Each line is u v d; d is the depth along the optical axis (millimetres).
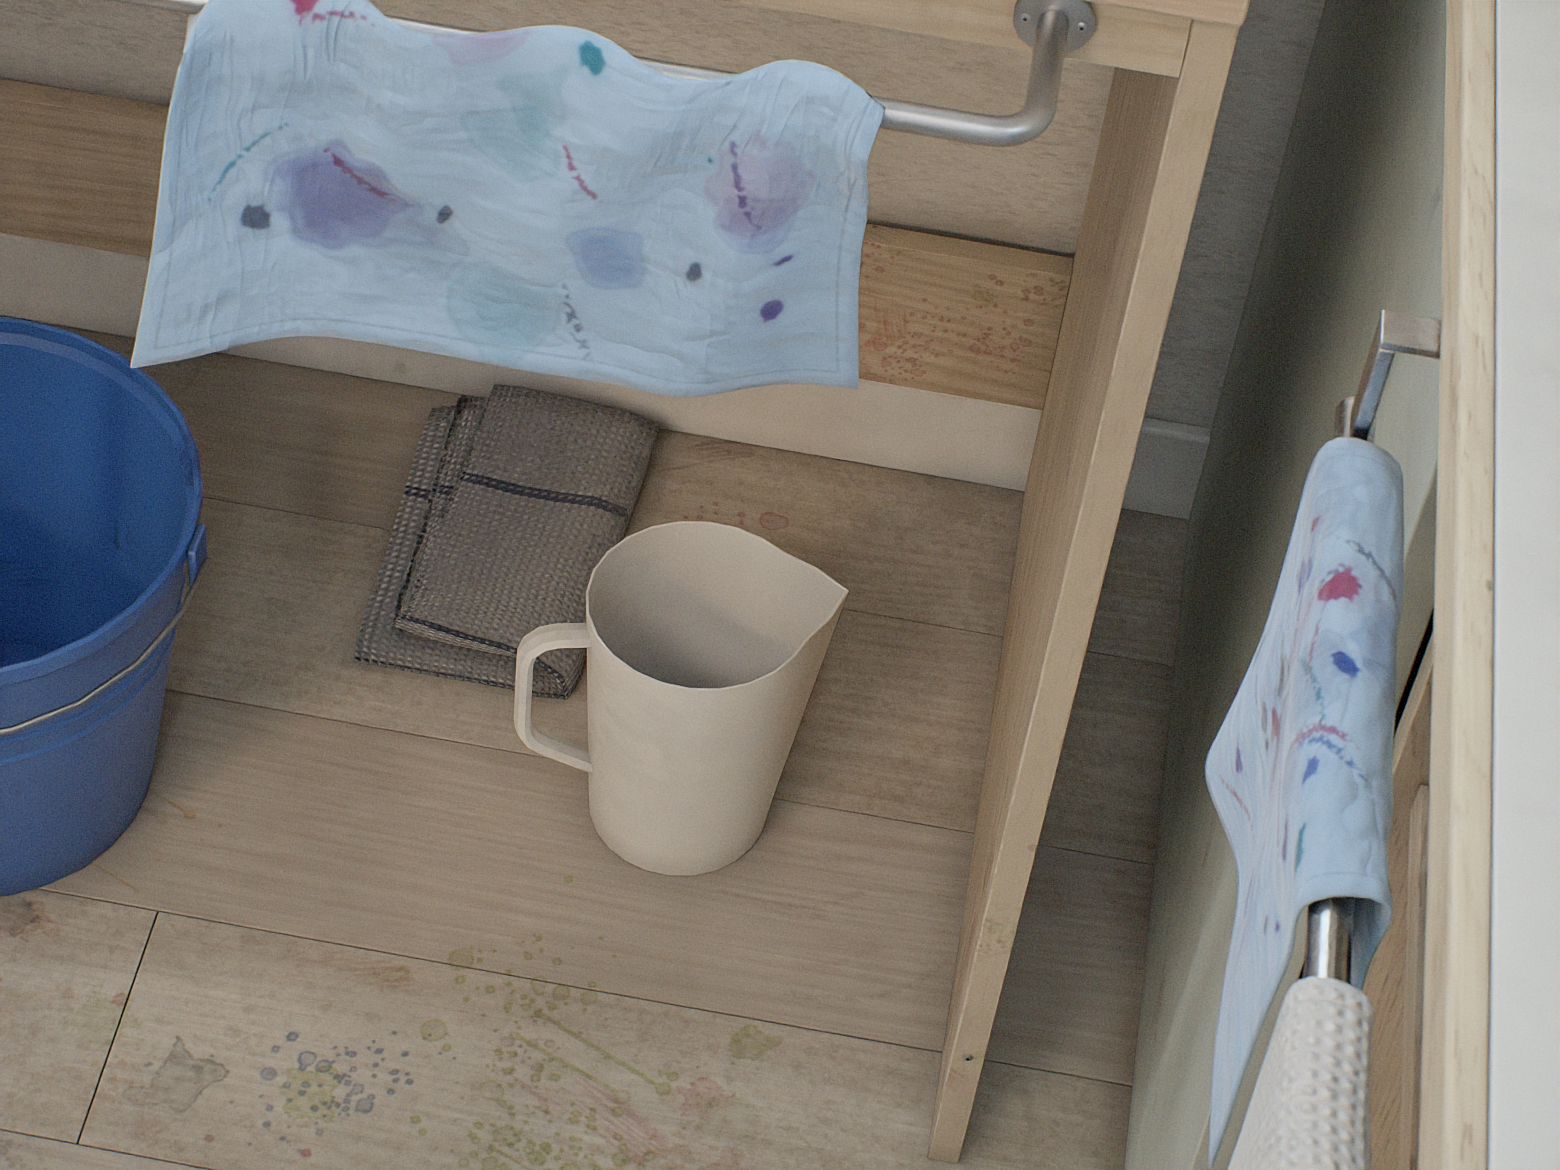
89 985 1884
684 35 1993
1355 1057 932
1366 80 1622
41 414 1925
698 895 1968
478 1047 1881
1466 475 989
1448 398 1031
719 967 1934
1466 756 913
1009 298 2065
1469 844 892
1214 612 1920
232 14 1209
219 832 1967
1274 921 1032
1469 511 978
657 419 2220
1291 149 1945
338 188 1264
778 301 1275
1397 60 1512
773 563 1915
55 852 1900
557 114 1218
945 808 2031
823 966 1941
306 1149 1824
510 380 2214
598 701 1890
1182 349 2120
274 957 1910
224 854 1956
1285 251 1876
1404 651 1271
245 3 1208
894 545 2176
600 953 1933
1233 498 1927
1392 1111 1465
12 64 2091
